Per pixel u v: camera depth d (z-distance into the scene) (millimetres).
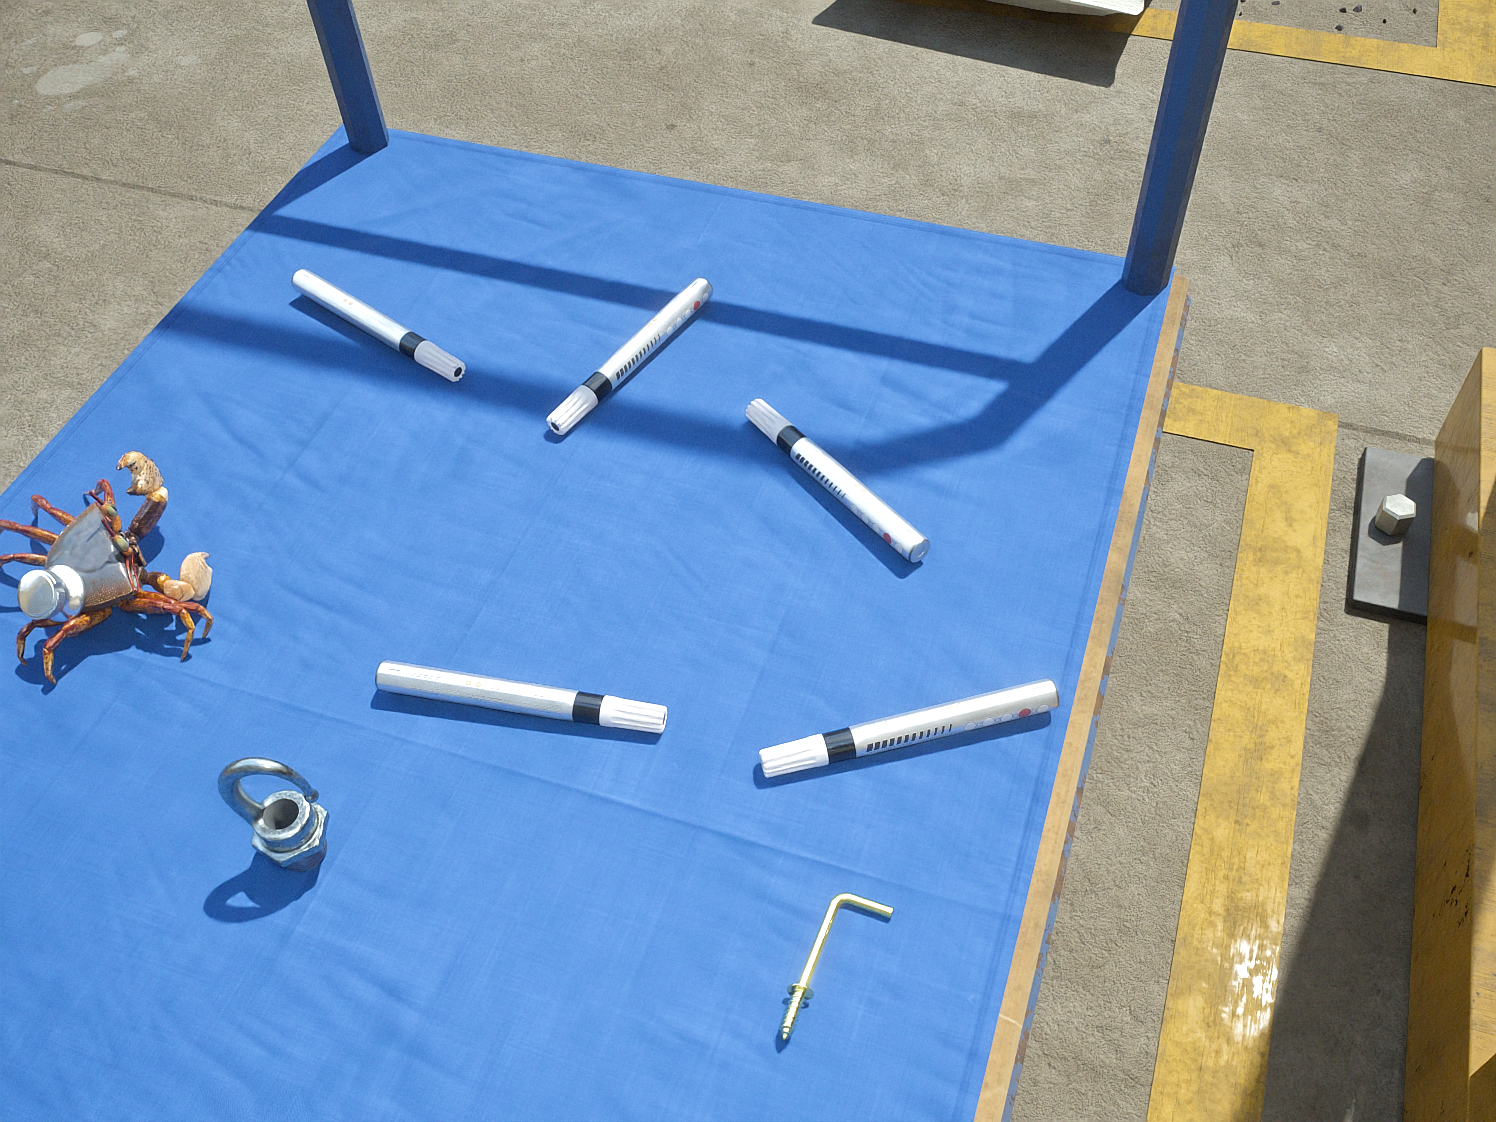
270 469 756
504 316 831
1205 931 818
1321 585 982
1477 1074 642
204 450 767
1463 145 1314
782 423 743
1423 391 1103
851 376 785
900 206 1284
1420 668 933
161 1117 532
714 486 735
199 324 837
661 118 1393
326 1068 542
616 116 1399
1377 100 1368
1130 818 869
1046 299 822
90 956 576
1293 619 962
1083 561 692
